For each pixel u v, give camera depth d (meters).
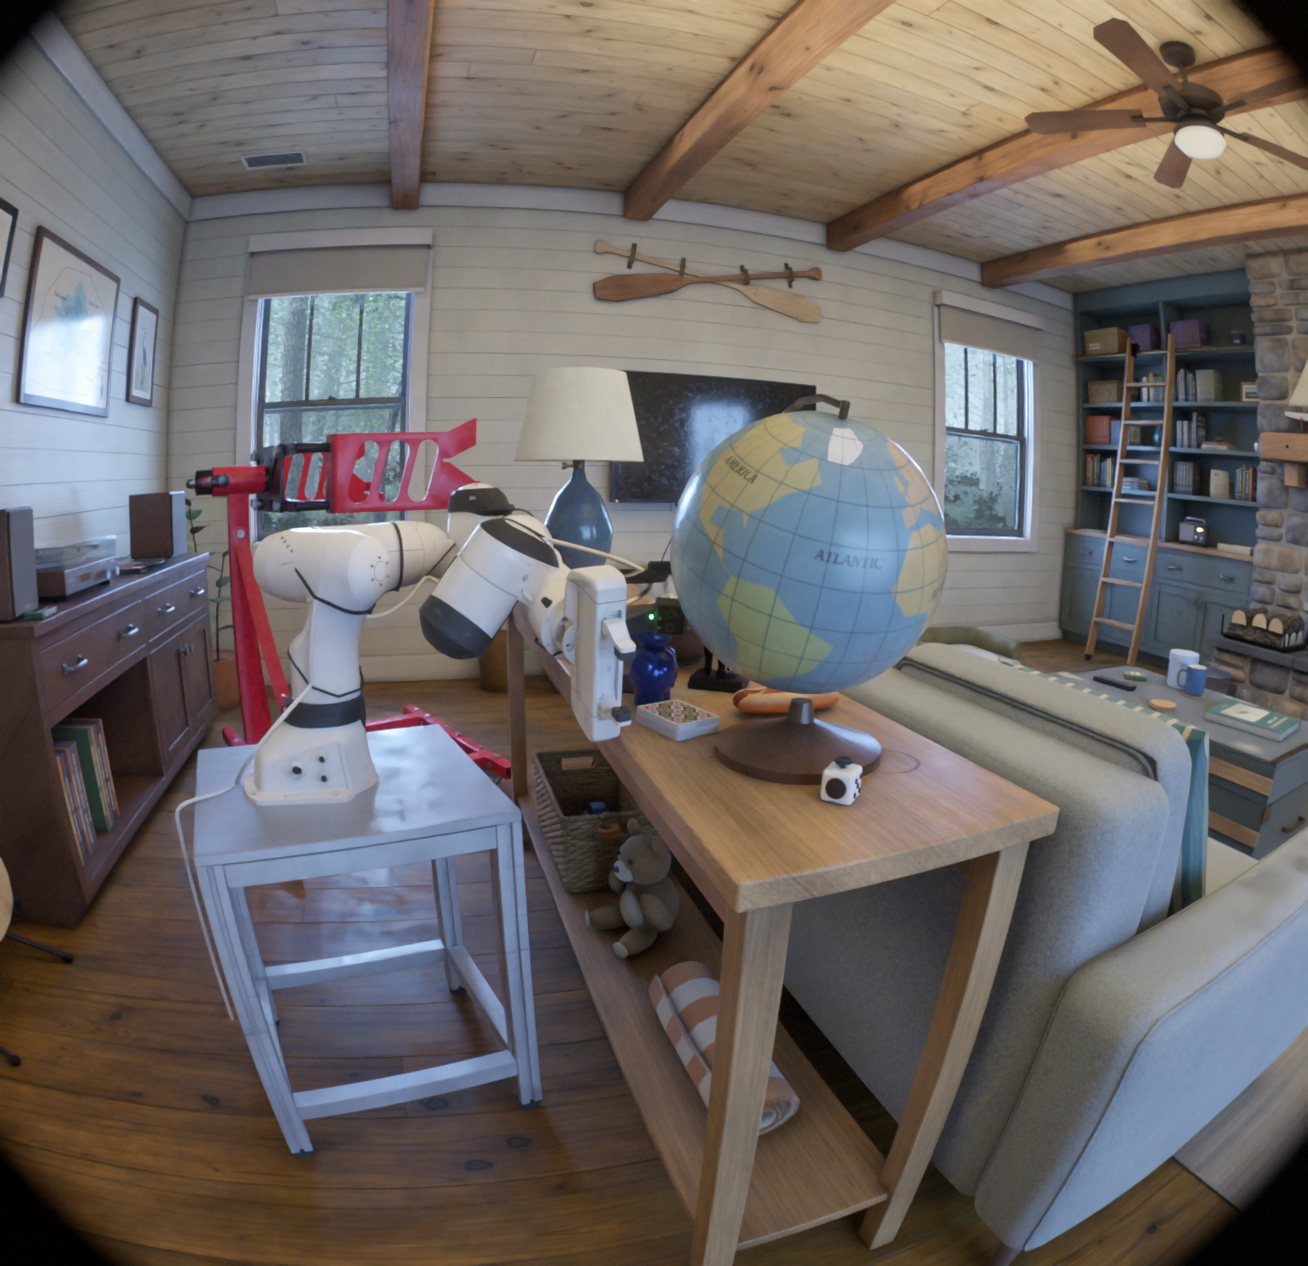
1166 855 0.718
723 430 4.200
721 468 0.731
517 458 1.903
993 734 0.872
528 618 0.968
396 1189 0.909
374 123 2.757
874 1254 0.786
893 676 1.157
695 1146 0.910
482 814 1.037
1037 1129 0.634
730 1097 0.630
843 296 4.410
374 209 3.544
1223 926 0.648
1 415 1.653
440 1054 1.280
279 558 1.027
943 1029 0.730
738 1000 0.608
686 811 0.695
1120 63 1.753
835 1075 1.238
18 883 1.345
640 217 3.899
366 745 1.117
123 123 2.050
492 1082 1.215
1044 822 0.661
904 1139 0.769
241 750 1.204
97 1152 0.769
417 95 2.282
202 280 3.325
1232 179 2.287
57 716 1.421
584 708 0.879
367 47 2.078
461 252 3.733
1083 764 0.753
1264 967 0.604
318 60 2.100
